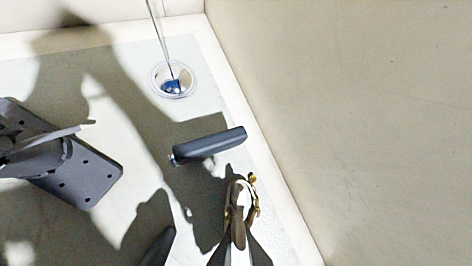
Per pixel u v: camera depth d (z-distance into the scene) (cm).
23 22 20.6
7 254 16.7
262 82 22.1
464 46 6.7
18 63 20.4
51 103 20.5
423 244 11.4
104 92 22.6
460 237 9.4
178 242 21.4
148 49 25.8
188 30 28.9
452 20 6.7
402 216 12.0
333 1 10.4
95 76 22.7
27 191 18.1
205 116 26.3
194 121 25.5
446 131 8.2
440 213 9.8
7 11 19.0
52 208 18.4
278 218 26.2
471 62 6.7
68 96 21.2
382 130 10.9
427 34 7.5
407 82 8.8
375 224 14.5
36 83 20.5
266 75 20.6
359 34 9.9
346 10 10.0
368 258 17.1
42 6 20.0
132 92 23.7
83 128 21.0
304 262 26.1
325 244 24.4
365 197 14.3
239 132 17.3
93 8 22.4
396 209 12.2
